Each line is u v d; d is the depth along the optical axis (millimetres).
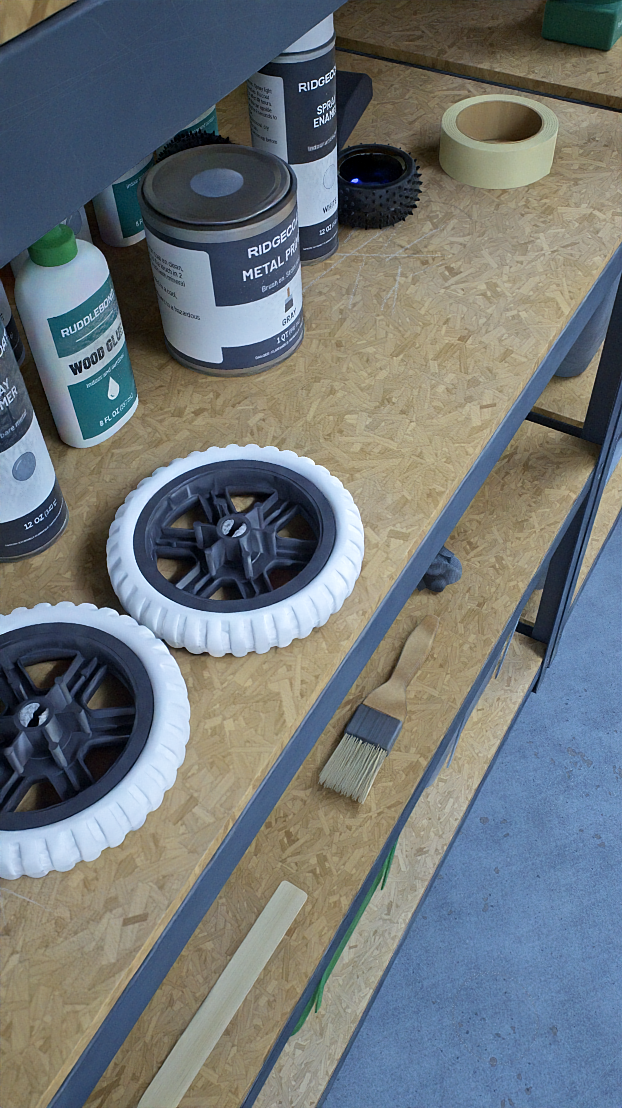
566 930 1419
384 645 1073
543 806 1541
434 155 922
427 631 1064
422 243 830
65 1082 439
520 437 1276
